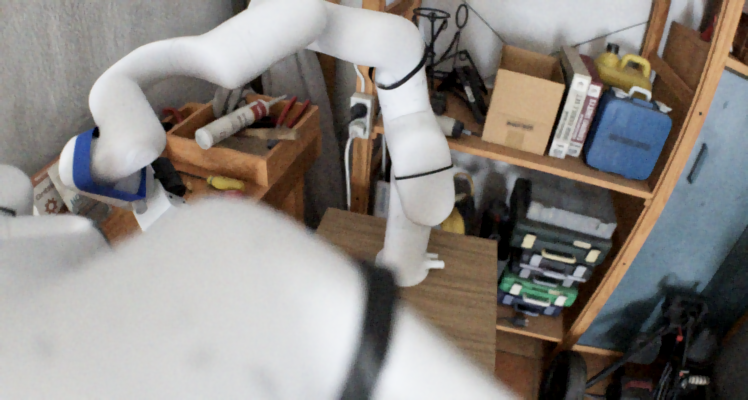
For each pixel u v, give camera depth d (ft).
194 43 1.472
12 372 0.189
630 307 4.429
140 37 3.172
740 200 3.211
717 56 2.309
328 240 3.271
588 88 3.121
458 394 0.343
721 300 4.007
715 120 2.929
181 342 0.267
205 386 0.262
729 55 2.695
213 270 0.316
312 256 0.371
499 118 3.394
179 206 1.847
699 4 3.367
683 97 2.891
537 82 3.102
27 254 0.417
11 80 1.981
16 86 2.037
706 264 3.755
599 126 3.124
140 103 1.433
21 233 0.743
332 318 0.352
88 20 2.528
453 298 2.900
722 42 2.233
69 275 0.295
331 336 0.350
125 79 1.465
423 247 2.846
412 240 2.743
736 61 2.546
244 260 0.334
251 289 0.321
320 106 4.621
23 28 1.955
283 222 0.398
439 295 2.914
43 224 0.811
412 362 0.351
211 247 0.332
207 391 0.262
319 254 0.378
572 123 3.236
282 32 1.566
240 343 0.294
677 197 3.478
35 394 0.186
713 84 2.438
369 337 0.343
